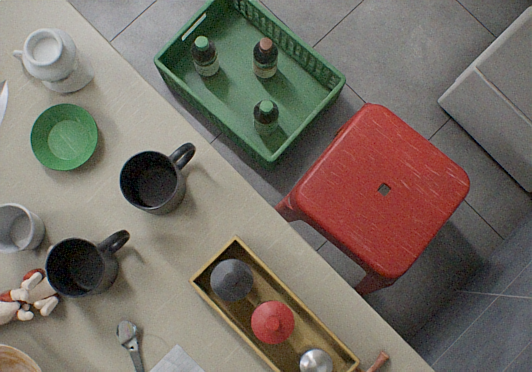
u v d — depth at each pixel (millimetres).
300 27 1784
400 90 1763
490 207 1725
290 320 858
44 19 1012
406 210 1272
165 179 973
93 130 971
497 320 1263
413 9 1793
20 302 917
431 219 1269
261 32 1773
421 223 1268
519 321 1165
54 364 946
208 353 950
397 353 952
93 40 1008
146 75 1763
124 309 957
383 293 1695
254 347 901
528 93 1324
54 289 864
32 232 896
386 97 1761
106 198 977
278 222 975
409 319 1687
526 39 1183
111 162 984
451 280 1700
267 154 1730
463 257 1708
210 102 1747
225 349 951
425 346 1510
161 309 957
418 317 1687
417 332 1666
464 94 1564
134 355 943
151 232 971
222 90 1751
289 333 857
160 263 966
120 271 964
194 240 970
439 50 1779
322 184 1276
